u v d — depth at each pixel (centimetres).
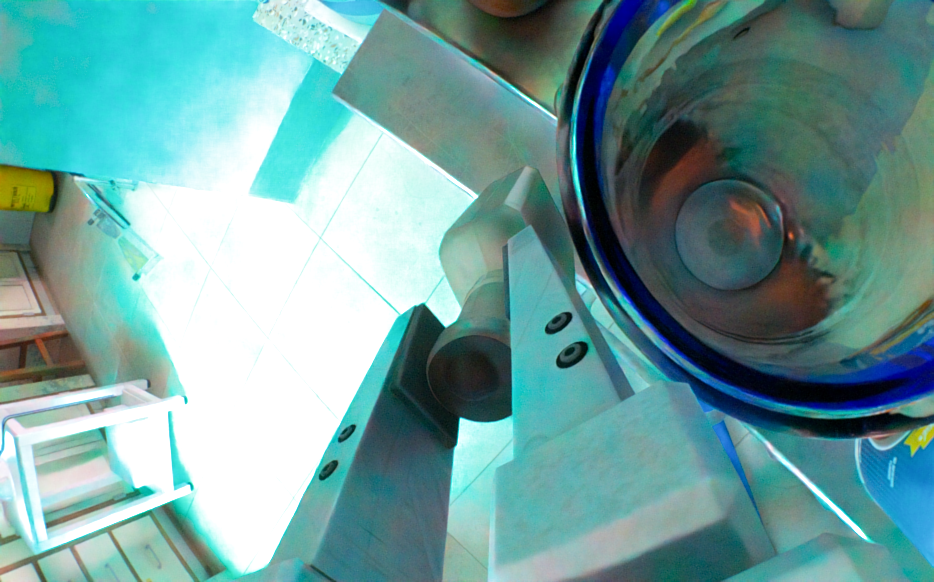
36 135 68.7
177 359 177.8
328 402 141.7
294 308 144.5
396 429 7.2
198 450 177.4
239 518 169.9
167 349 180.8
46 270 244.4
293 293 144.2
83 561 150.7
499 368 7.6
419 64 24.6
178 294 173.6
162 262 177.7
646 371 29.6
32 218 251.1
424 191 121.2
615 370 5.2
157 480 170.3
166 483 169.7
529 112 22.2
